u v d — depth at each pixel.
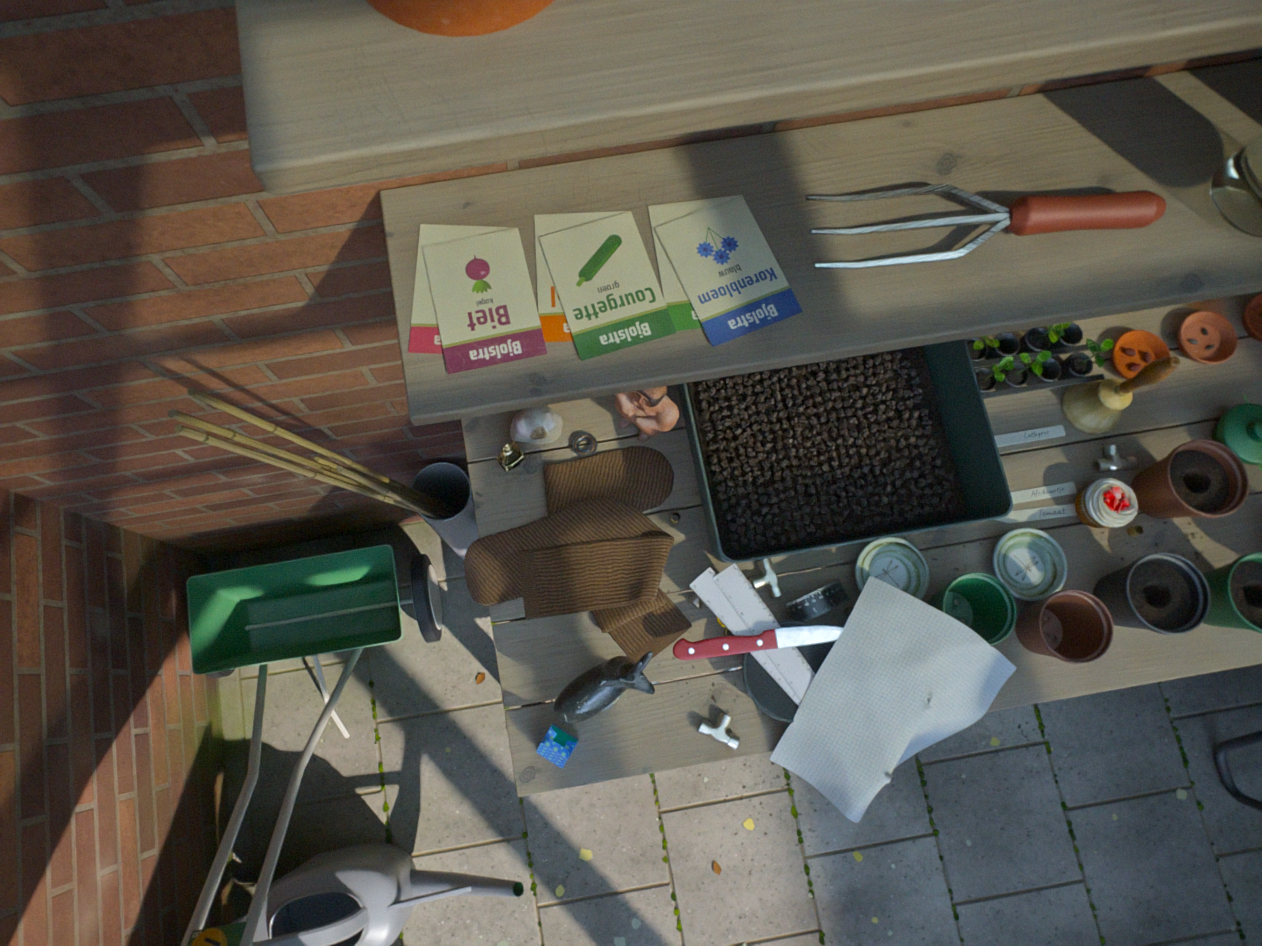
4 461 1.131
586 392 0.642
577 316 0.649
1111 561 1.063
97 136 0.571
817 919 1.757
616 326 0.647
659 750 1.013
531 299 0.653
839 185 0.679
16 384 0.914
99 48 0.501
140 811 1.460
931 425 1.051
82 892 1.262
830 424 1.044
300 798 1.808
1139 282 0.659
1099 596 1.034
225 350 0.919
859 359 1.062
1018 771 1.816
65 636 1.327
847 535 1.032
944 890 1.763
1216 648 1.038
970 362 0.996
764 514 1.026
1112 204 0.643
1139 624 0.977
